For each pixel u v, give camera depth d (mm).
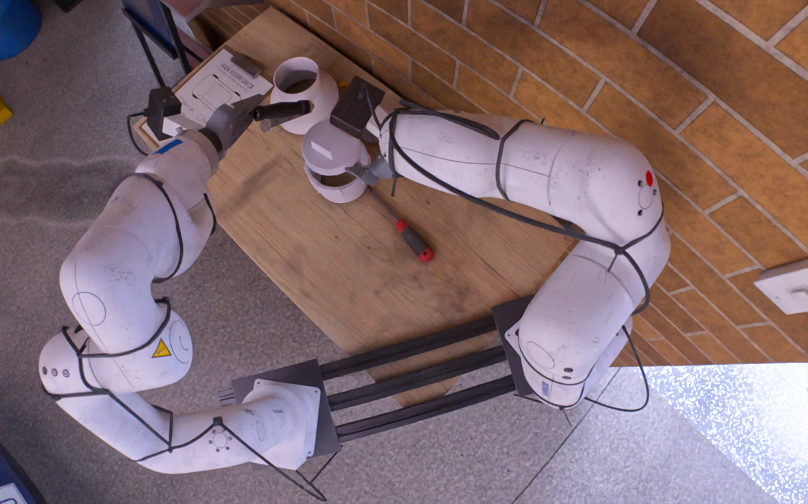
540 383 422
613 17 439
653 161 566
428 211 891
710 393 1594
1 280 1817
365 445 1598
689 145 493
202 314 1751
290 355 1698
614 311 334
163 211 412
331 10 907
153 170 475
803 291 465
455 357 811
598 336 333
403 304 841
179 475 1570
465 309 835
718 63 382
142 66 2127
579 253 366
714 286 651
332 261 868
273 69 1001
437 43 737
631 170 297
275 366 1688
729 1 329
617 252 322
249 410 531
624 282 337
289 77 958
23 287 1804
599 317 331
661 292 799
